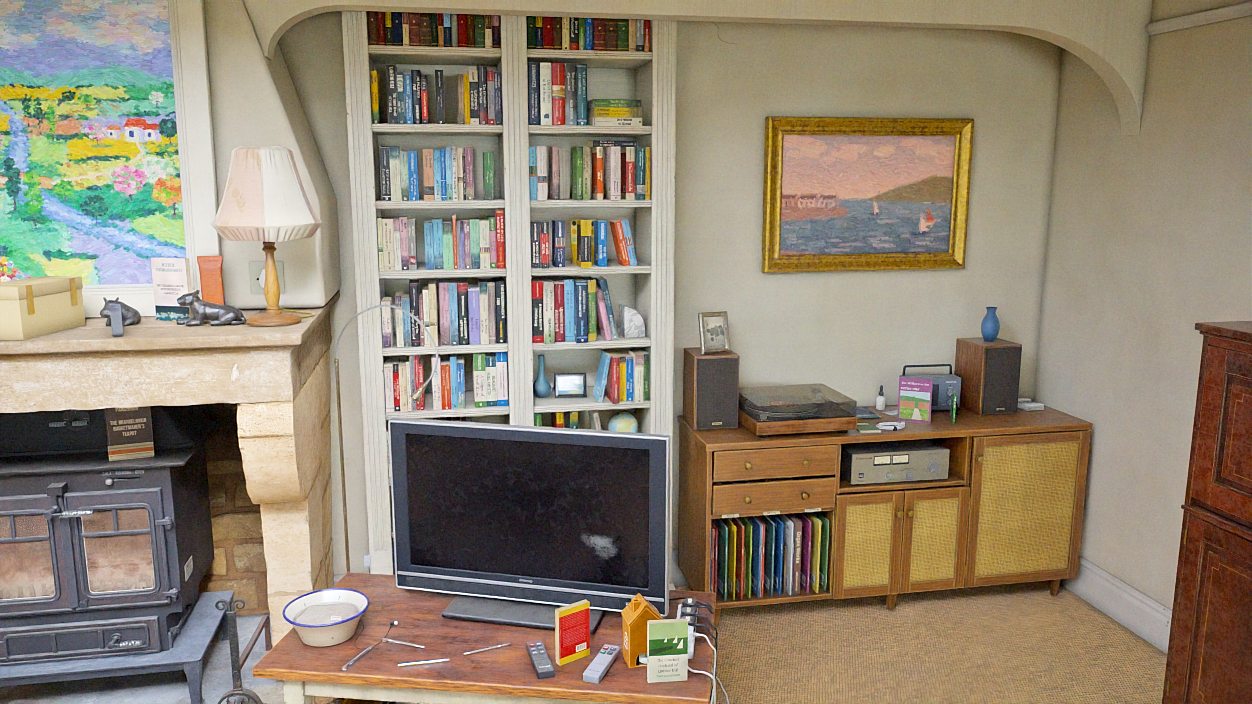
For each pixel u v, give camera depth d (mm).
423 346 3528
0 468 3042
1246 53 3189
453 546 3006
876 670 3498
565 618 2643
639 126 3514
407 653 2724
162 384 2698
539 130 3446
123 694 3305
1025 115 4153
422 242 3752
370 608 3009
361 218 3377
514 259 3510
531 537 2935
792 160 3973
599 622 2891
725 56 3858
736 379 3813
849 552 3836
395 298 3484
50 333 2691
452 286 3500
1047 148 4201
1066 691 3354
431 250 3467
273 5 3027
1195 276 3439
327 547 3742
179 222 3017
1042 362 4340
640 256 3821
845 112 3996
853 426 3767
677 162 3899
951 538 3914
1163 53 3554
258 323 2809
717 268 4013
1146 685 3393
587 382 3983
